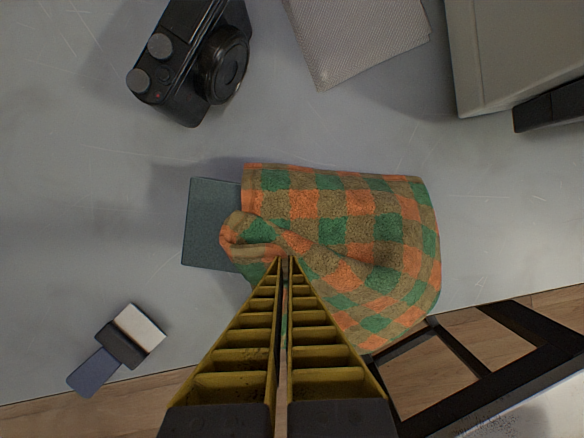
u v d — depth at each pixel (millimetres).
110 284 253
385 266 191
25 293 252
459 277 259
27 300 253
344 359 114
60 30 227
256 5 228
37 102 233
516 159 247
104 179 242
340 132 241
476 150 245
